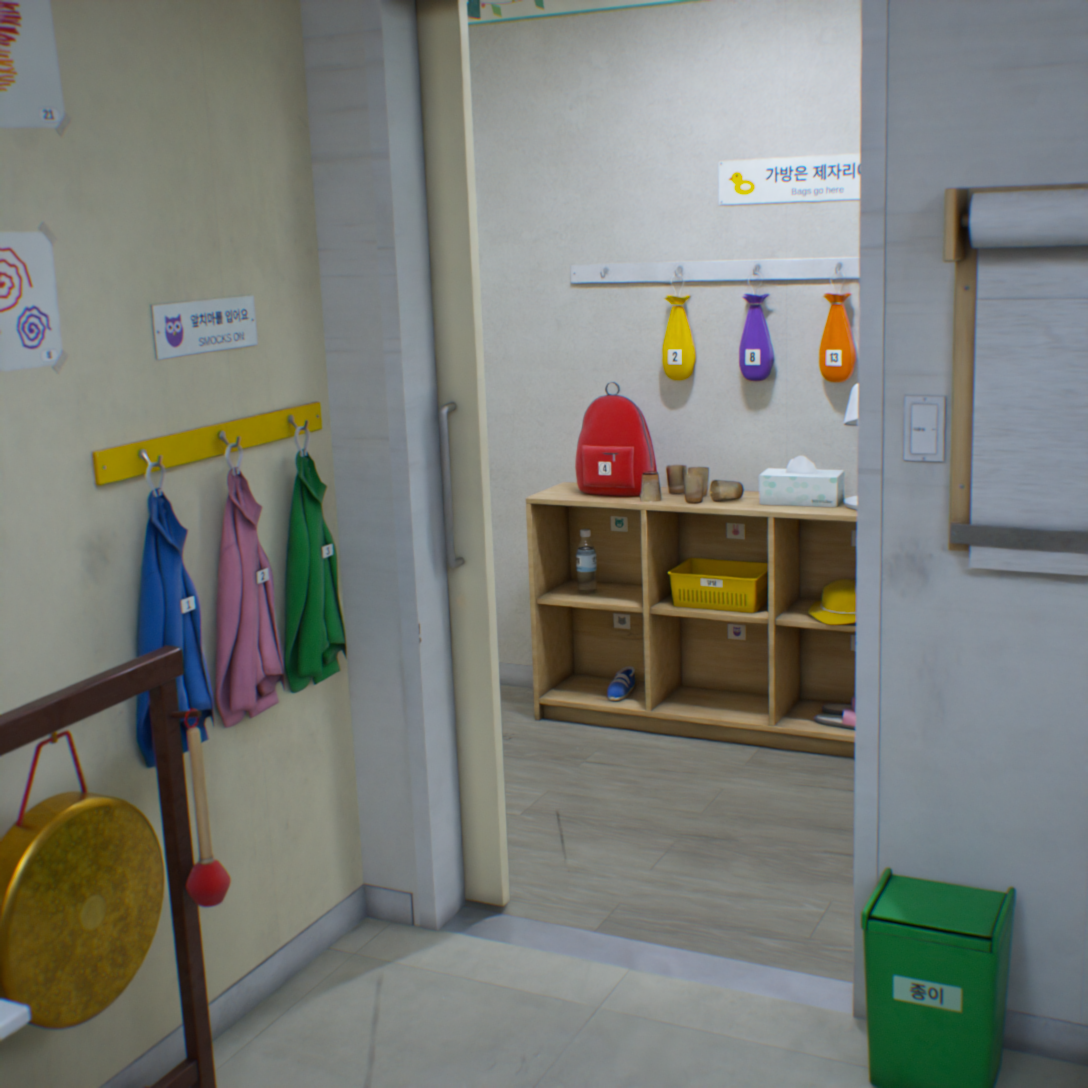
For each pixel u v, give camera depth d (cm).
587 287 460.8
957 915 258.0
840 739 424.0
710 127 432.3
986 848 271.2
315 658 302.9
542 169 458.9
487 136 464.8
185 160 268.2
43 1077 249.8
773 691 430.2
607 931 328.7
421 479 313.4
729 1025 288.8
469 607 326.1
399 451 308.5
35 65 234.1
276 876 308.1
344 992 307.0
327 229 305.5
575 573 482.3
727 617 433.1
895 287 256.4
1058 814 263.8
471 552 322.7
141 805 268.2
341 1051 285.1
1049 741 261.7
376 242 300.9
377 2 288.1
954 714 268.3
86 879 224.0
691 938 324.0
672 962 313.9
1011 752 265.2
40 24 234.6
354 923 335.5
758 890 345.6
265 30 287.2
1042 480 249.5
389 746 327.6
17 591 237.7
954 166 247.7
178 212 267.4
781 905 337.7
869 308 258.4
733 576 453.5
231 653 281.6
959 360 252.5
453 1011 297.9
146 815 269.6
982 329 248.5
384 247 299.4
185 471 273.6
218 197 277.4
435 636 323.1
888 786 277.1
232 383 284.6
